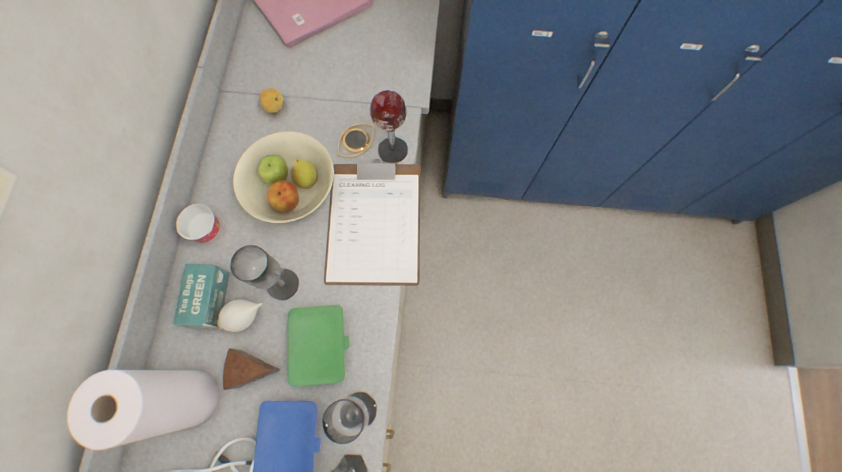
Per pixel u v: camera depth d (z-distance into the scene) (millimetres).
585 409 1773
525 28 988
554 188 1789
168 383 769
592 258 1963
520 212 2029
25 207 681
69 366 797
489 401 1782
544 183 1753
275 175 1020
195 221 1051
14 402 690
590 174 1640
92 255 830
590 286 1925
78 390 680
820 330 1629
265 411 871
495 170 1686
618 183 1688
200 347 972
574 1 904
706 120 1248
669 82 1111
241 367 896
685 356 1835
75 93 755
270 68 1195
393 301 1004
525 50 1055
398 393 1791
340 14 1224
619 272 1944
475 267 1950
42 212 712
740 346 1848
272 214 1030
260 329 984
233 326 927
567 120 1319
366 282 1014
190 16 1071
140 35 902
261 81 1182
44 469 759
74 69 748
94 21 780
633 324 1876
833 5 846
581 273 1943
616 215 2025
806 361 1677
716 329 1869
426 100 1165
